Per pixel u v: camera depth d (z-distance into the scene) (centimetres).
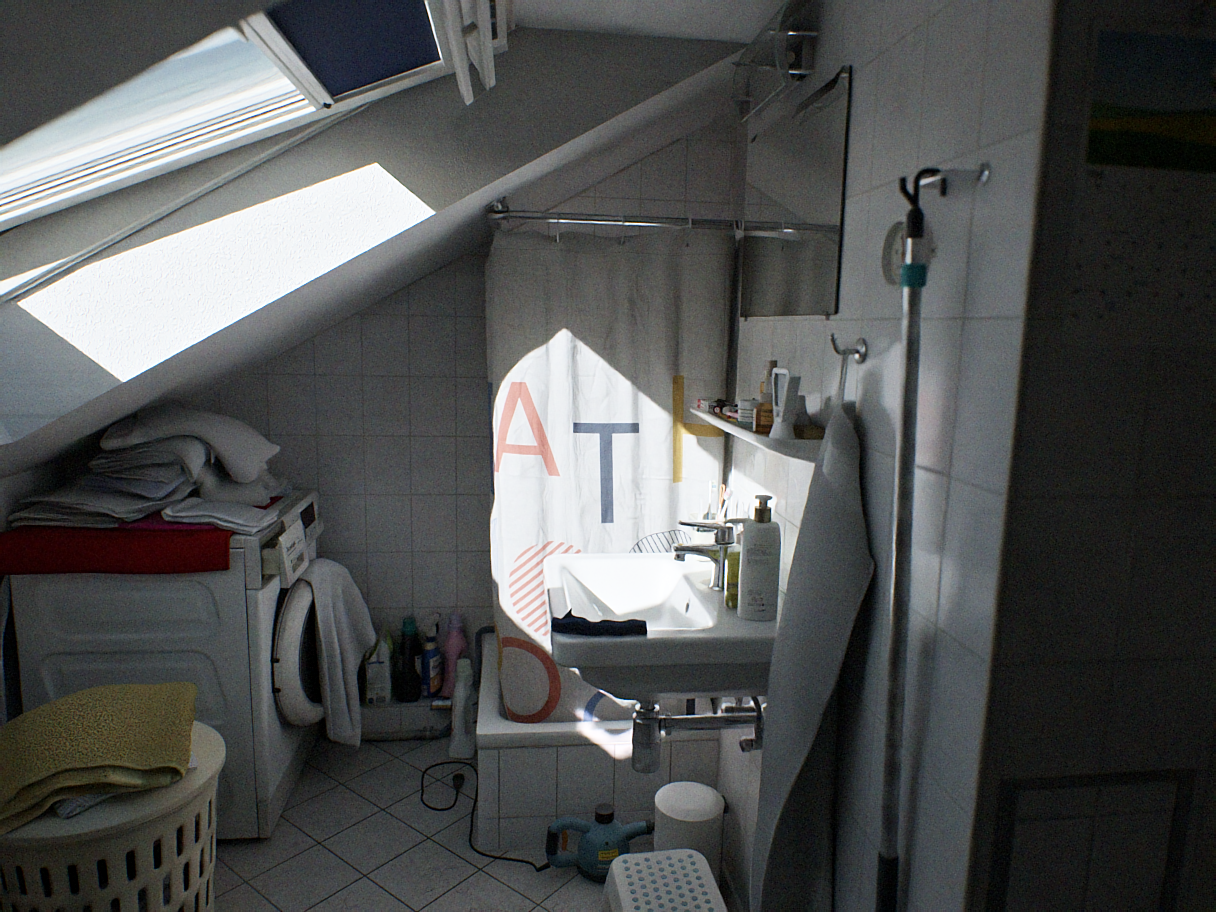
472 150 168.4
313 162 164.9
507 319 202.7
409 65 154.0
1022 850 99.5
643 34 168.4
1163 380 92.3
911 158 114.7
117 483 211.4
